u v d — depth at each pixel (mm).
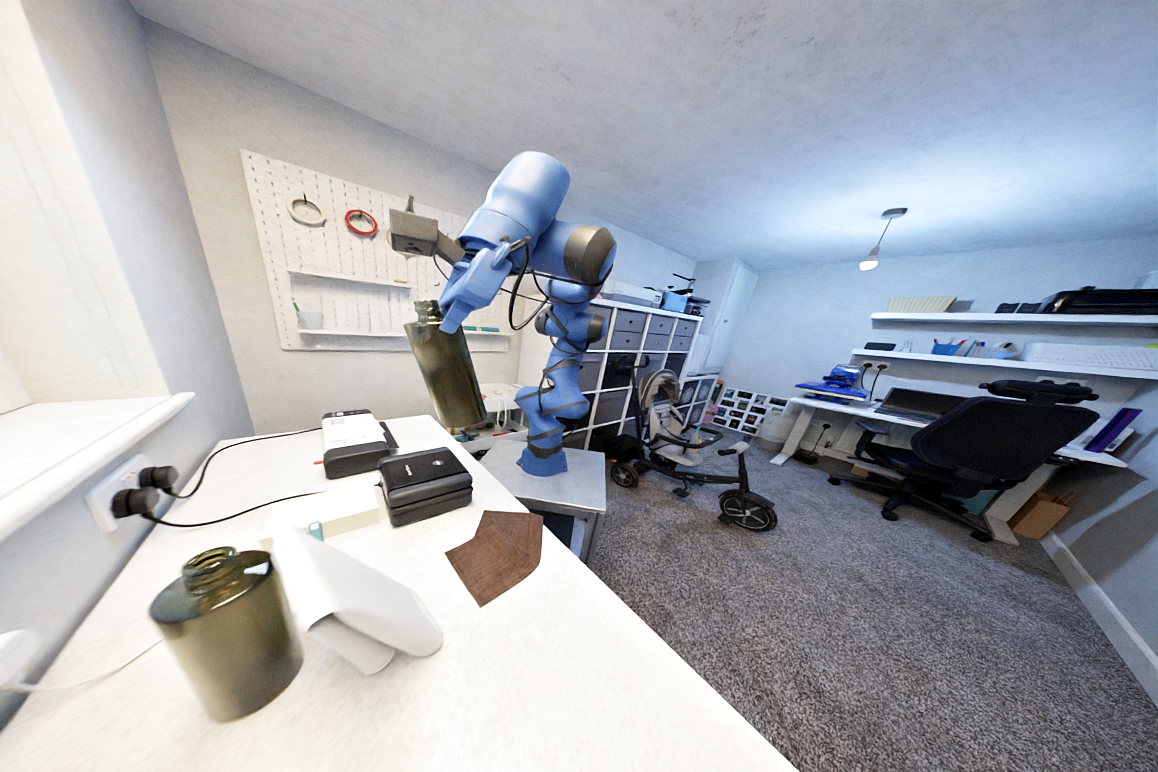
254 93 866
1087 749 708
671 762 255
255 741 248
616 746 262
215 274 948
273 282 1021
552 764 248
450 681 299
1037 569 1317
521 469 969
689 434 2778
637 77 787
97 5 559
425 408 1562
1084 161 972
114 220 508
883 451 1745
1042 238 1587
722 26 642
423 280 1309
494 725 269
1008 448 1326
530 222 342
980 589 1176
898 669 854
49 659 298
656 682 312
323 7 669
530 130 1036
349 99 954
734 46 684
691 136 1001
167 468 473
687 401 2724
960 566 1298
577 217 1702
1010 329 1776
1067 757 691
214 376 840
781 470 2145
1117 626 999
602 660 329
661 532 1366
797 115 874
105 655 298
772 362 2747
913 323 2064
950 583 1195
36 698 263
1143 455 1280
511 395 1695
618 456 1869
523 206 331
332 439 702
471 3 636
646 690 305
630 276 2168
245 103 863
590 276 423
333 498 520
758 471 2097
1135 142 875
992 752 689
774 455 2422
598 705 289
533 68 785
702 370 2806
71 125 443
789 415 2589
